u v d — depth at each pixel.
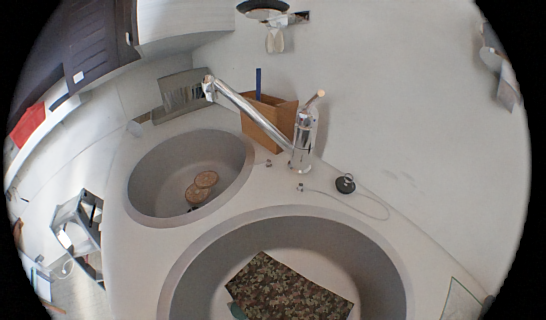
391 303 0.125
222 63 0.551
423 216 0.187
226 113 0.639
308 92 0.319
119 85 0.573
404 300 0.103
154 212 0.398
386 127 0.212
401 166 0.212
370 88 0.204
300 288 0.261
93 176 0.651
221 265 0.261
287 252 0.339
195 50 0.730
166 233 0.218
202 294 0.208
